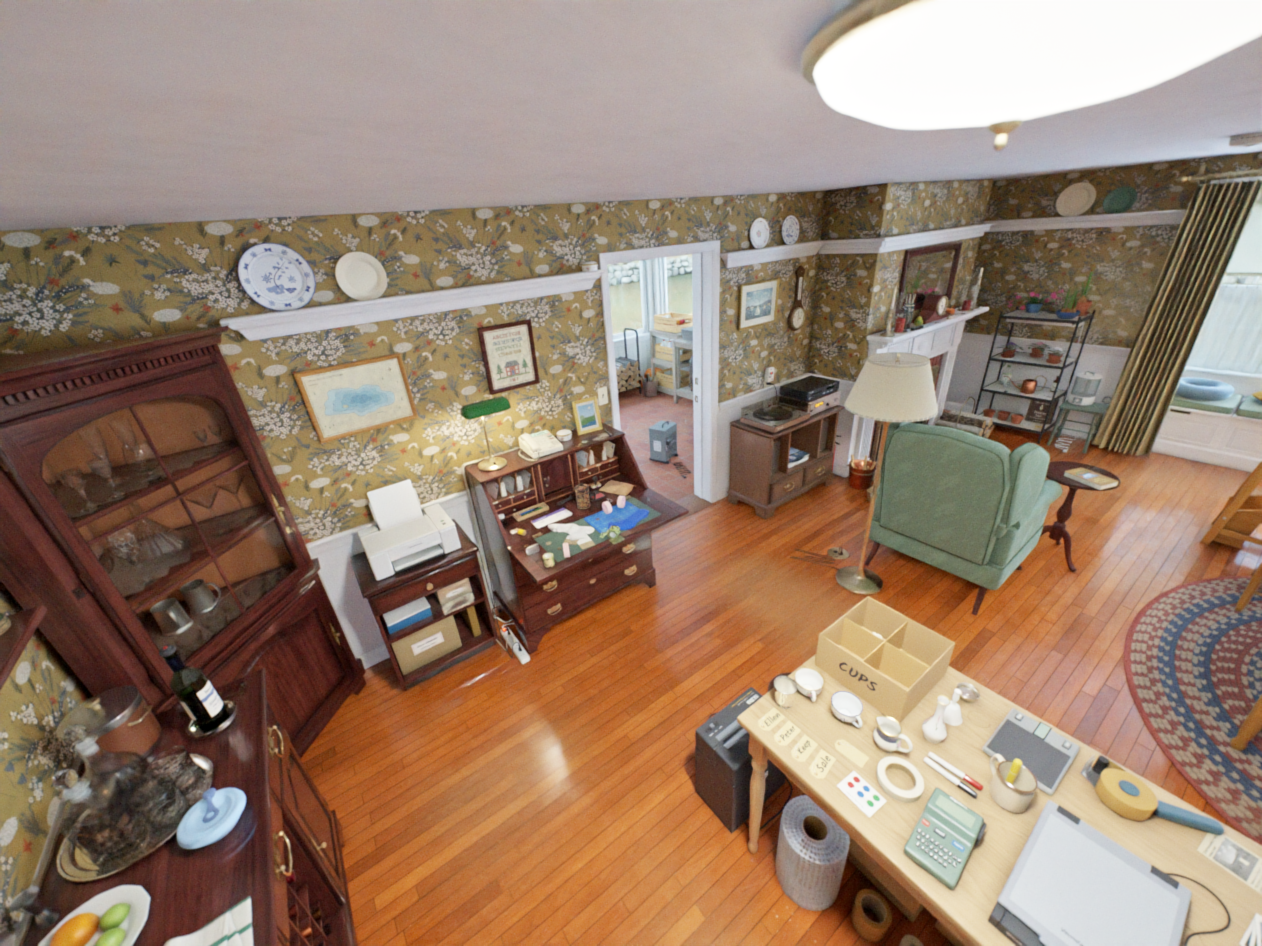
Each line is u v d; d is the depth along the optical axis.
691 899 1.769
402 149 0.861
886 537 3.179
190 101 0.518
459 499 2.865
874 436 4.237
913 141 1.346
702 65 0.545
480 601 2.715
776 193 3.538
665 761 2.233
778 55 0.533
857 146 1.350
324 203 1.634
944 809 1.252
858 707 1.549
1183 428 4.273
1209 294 3.821
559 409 3.073
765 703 1.624
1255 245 4.027
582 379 3.099
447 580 2.528
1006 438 4.953
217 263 1.944
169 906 1.088
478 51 0.450
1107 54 0.362
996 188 4.783
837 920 1.685
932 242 4.009
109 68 0.418
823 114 0.872
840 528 3.769
